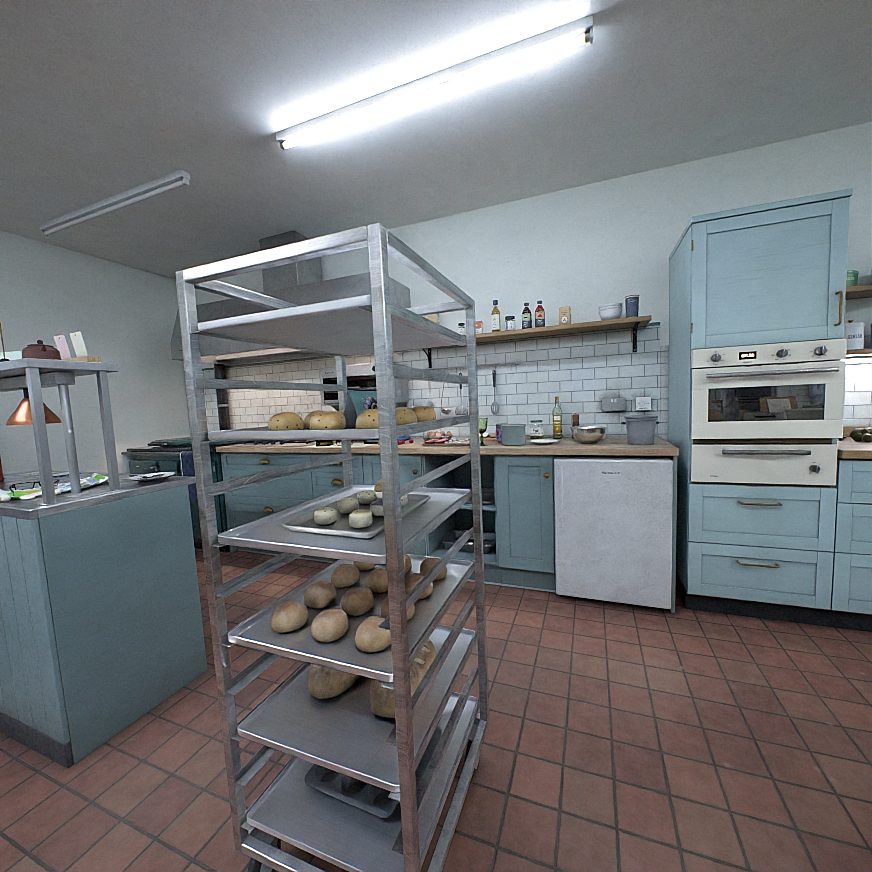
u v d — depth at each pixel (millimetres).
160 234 3035
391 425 681
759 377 1852
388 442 682
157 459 3495
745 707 1461
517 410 2897
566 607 2224
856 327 2045
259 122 1898
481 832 1078
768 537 1922
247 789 1230
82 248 3213
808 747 1283
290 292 2922
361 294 2666
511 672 1714
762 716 1417
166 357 3967
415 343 1135
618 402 2612
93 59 1512
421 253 3057
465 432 3061
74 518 1351
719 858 988
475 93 1779
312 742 894
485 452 2370
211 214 2766
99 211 2546
